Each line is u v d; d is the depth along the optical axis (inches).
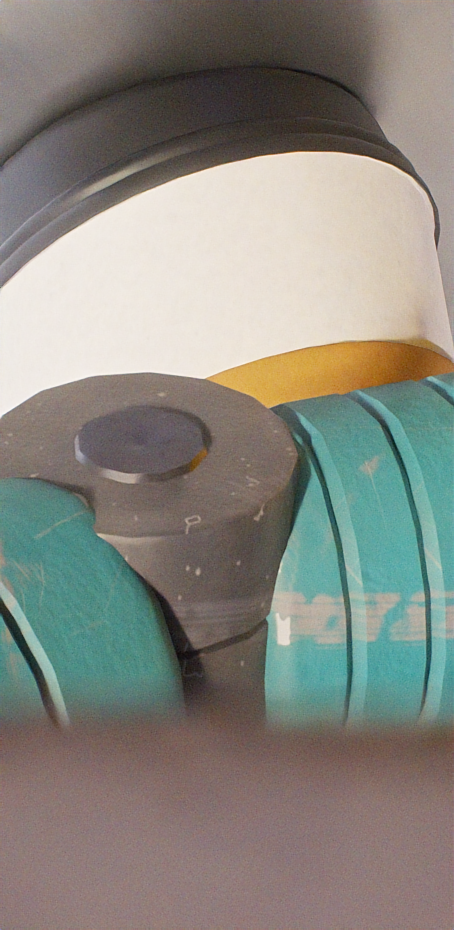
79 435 7.50
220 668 7.28
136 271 10.96
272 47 11.47
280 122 11.21
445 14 11.61
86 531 7.05
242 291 10.90
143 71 11.36
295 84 11.49
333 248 11.11
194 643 7.19
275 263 10.97
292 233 11.04
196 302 10.89
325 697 7.46
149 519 7.12
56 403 7.73
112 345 10.96
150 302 10.92
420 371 11.15
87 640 6.84
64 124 11.38
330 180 11.22
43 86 11.26
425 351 11.23
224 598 7.20
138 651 6.96
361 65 11.80
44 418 7.64
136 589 7.03
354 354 10.92
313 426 7.67
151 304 10.92
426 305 11.50
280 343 10.87
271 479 7.33
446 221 13.35
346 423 7.69
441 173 12.89
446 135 12.57
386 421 7.75
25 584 6.82
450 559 7.54
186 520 7.12
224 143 11.08
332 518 7.47
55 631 6.80
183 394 7.79
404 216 11.56
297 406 7.86
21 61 11.04
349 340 11.00
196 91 11.28
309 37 11.48
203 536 7.09
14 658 6.68
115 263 11.00
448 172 12.90
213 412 7.69
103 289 11.00
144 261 10.96
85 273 11.05
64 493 7.16
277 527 7.31
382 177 11.49
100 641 6.87
